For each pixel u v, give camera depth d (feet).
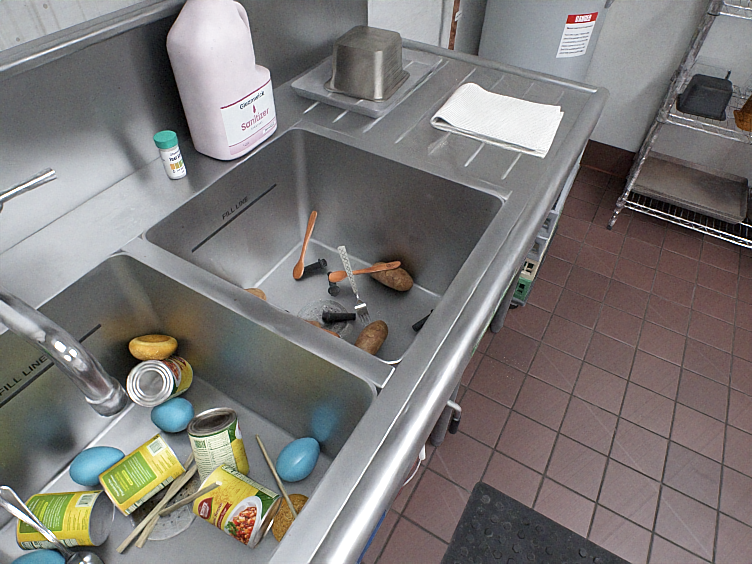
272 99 3.005
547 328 5.939
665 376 5.504
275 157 3.182
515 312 6.096
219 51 2.474
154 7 2.476
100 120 2.508
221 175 2.814
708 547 4.275
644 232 7.243
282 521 2.318
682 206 6.727
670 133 7.398
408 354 1.992
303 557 1.470
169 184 2.739
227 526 2.143
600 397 5.295
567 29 5.652
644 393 5.344
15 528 2.384
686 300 6.320
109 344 2.545
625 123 7.643
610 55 7.147
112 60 2.438
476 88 3.542
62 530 2.192
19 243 2.376
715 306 6.261
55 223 2.485
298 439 2.588
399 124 3.297
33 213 2.389
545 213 2.691
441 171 2.903
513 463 4.762
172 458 2.442
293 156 3.340
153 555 2.325
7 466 2.271
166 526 2.411
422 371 1.938
